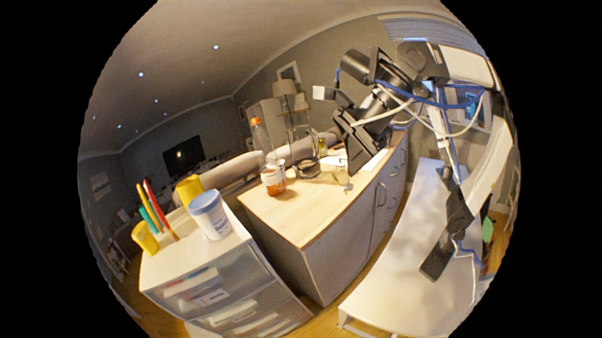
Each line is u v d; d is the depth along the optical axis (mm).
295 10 795
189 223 327
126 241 724
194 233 281
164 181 3081
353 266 663
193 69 1397
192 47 835
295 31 1342
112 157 1069
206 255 212
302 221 395
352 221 501
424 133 1092
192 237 266
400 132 1053
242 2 451
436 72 82
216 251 224
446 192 319
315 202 465
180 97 2151
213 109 3882
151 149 2607
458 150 715
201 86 2283
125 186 1731
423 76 106
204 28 613
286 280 920
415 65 97
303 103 2135
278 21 998
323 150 806
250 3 507
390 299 145
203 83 2185
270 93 2736
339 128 249
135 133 1821
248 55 1823
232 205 650
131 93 588
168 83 1264
